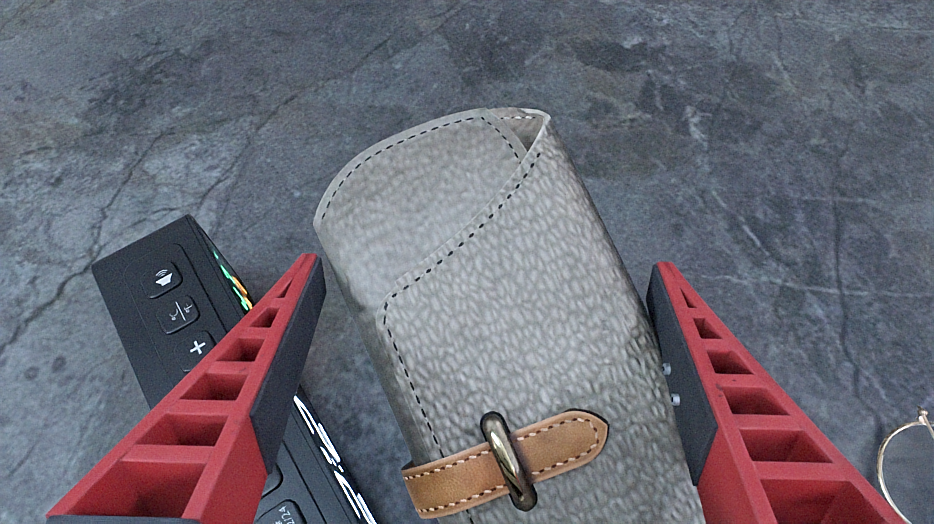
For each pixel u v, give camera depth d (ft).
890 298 1.018
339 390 0.976
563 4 1.393
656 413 0.496
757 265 1.056
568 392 0.500
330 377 0.987
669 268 0.540
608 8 1.381
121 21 1.421
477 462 0.486
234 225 1.136
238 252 1.107
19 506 0.909
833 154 1.164
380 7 1.411
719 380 0.427
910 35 1.307
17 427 0.966
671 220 1.106
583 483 0.490
